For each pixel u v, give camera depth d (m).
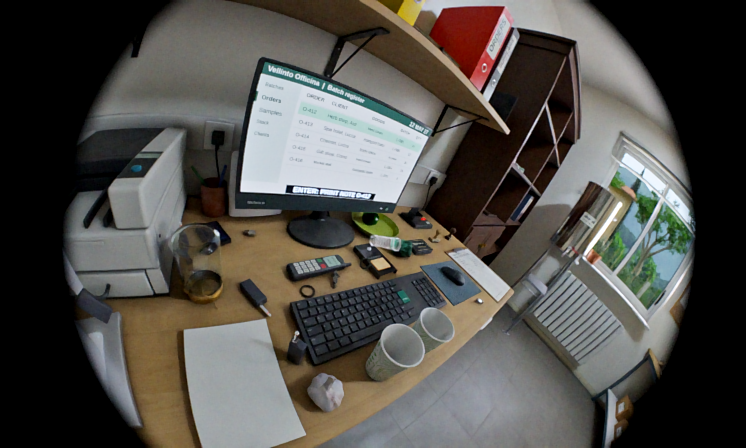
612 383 1.064
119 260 0.178
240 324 0.300
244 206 0.451
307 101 0.382
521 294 2.060
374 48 0.497
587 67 1.018
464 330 0.533
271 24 0.360
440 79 0.556
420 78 0.642
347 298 0.450
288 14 0.350
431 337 0.339
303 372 0.299
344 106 0.434
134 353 0.164
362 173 0.595
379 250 0.705
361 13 0.293
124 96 0.225
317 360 0.316
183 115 0.367
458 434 0.817
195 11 0.212
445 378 1.127
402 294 0.528
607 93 1.093
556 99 1.036
